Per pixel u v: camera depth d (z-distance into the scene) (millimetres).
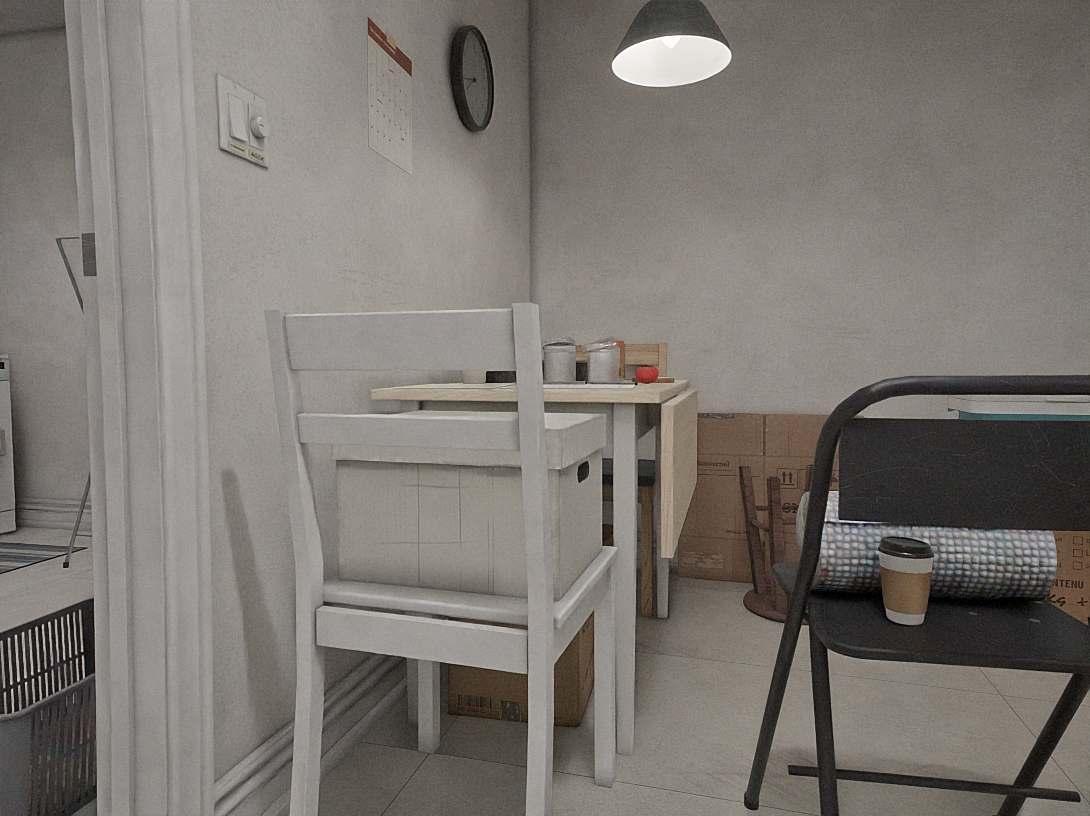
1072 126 2319
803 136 2525
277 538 1269
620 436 1407
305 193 1339
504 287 2490
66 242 3410
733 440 2616
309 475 1060
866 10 2453
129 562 1030
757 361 2608
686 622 2181
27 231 3465
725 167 2600
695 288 2652
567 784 1354
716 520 2609
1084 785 1379
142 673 1038
